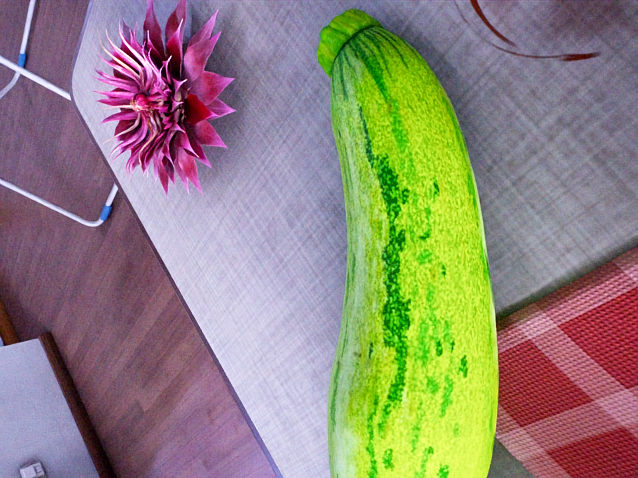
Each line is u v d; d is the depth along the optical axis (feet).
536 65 0.481
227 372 0.928
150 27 0.793
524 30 0.483
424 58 0.557
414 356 0.473
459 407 0.472
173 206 0.948
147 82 0.799
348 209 0.530
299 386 0.799
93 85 1.071
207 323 0.943
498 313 0.552
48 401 7.689
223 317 0.905
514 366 0.548
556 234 0.497
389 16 0.576
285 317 0.791
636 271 0.453
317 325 0.747
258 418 0.888
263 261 0.803
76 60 1.104
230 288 0.875
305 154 0.701
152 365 6.082
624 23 0.428
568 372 0.510
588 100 0.457
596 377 0.493
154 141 0.849
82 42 1.069
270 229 0.778
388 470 0.495
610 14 0.434
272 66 0.713
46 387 7.789
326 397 0.761
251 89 0.750
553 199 0.493
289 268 0.765
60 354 8.122
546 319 0.516
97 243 6.491
